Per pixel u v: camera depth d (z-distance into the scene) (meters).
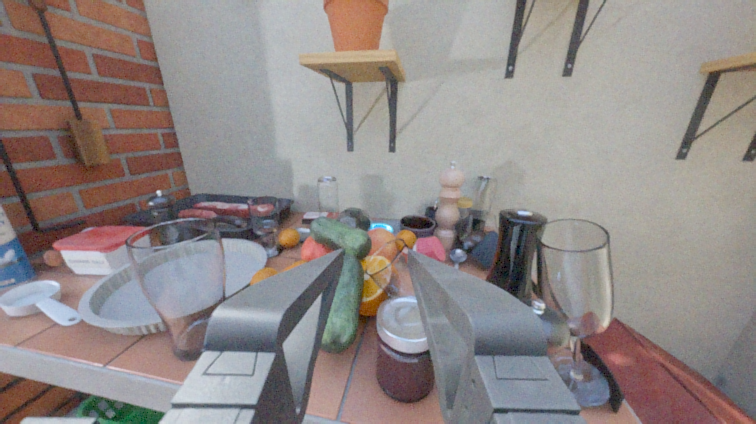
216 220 0.717
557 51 0.623
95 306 0.417
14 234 0.485
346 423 0.271
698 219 0.679
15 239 0.484
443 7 0.639
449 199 0.600
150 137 0.821
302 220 0.787
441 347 0.098
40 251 0.602
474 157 0.738
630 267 0.751
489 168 0.739
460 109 0.705
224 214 0.840
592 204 0.717
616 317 0.808
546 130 0.681
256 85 0.795
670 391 0.569
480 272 0.542
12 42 0.542
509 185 0.744
